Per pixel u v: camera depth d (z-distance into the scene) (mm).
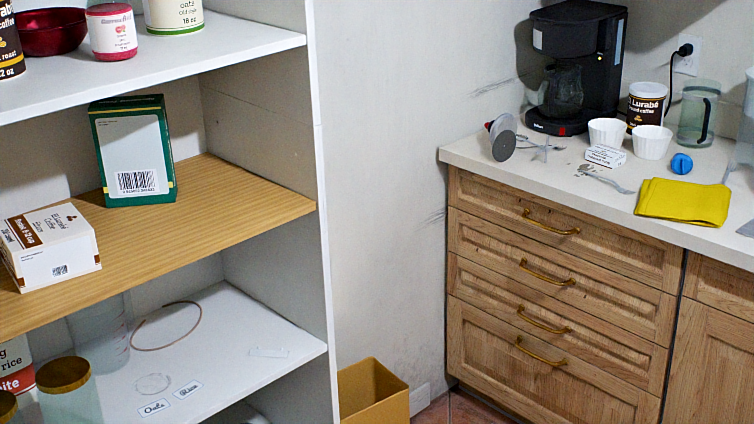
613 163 2223
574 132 2436
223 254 1964
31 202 1611
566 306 2300
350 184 2231
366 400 2436
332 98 2092
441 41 2306
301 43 1464
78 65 1337
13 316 1281
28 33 1341
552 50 2350
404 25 2188
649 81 2544
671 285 2028
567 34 2315
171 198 1617
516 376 2545
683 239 1917
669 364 2135
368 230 2337
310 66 1489
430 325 2681
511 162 2296
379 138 2254
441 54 2322
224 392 1622
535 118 2481
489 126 2374
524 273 2376
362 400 2424
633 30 2527
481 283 2527
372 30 2115
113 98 1567
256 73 1616
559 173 2221
